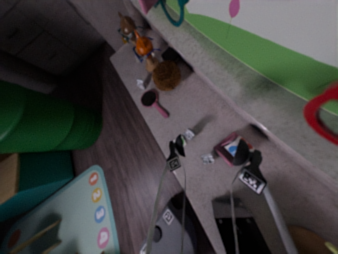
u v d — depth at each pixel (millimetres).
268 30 187
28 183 1051
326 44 154
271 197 101
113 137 1288
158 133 530
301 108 207
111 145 1268
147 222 937
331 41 151
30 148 984
